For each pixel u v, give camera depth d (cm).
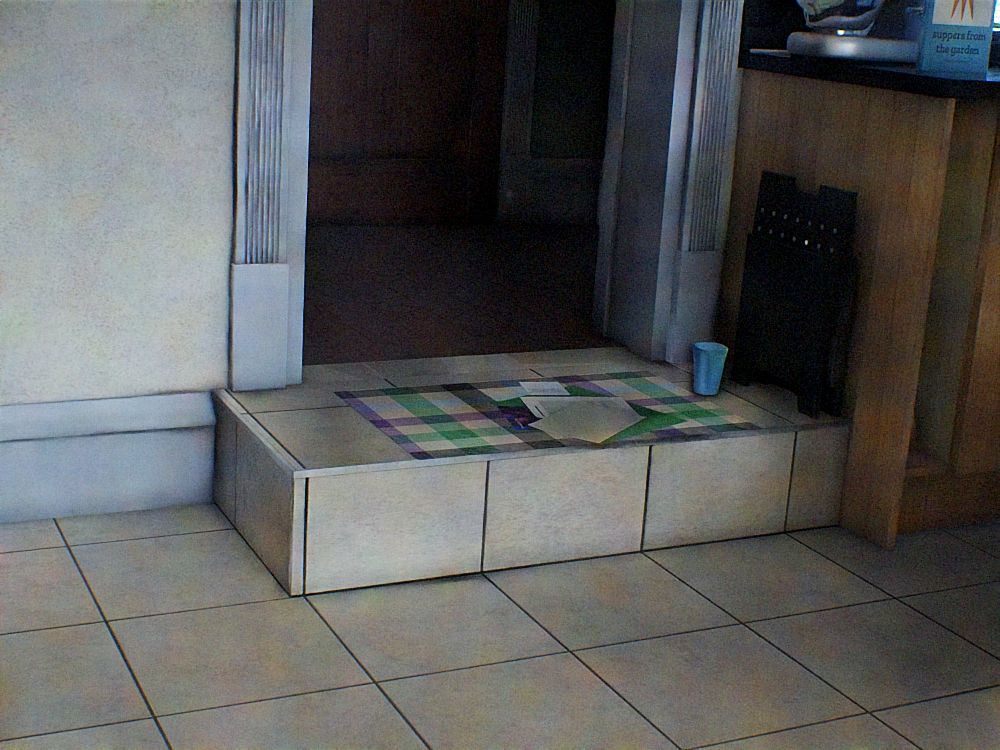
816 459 294.4
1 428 270.5
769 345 306.0
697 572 273.0
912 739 215.9
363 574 256.3
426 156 479.5
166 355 282.8
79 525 276.4
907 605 264.2
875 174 285.6
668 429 281.1
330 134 463.5
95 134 266.4
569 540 273.3
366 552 255.4
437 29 469.9
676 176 321.8
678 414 291.3
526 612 251.6
